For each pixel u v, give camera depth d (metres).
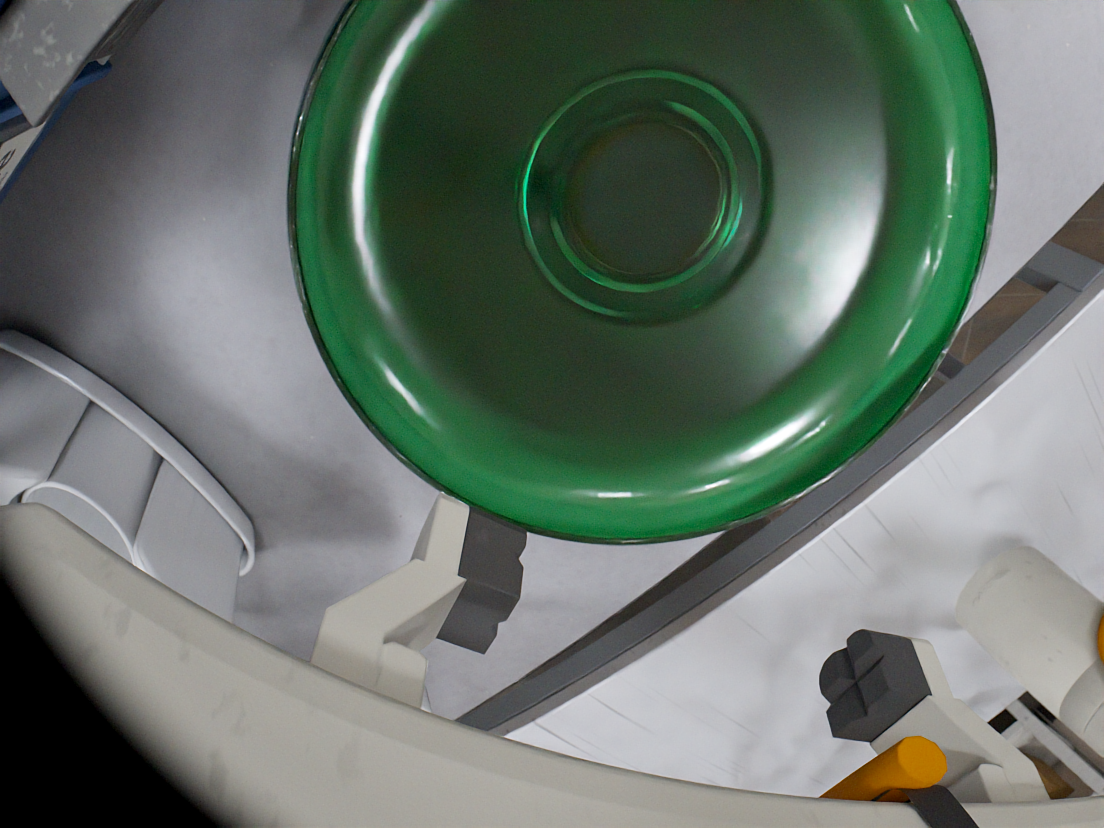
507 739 0.066
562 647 0.317
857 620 0.546
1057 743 1.487
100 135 0.212
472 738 0.063
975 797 0.096
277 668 0.056
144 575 0.054
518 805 0.057
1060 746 1.476
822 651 0.538
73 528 0.051
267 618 0.254
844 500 0.535
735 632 0.500
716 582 0.516
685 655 0.486
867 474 0.550
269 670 0.055
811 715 0.548
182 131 0.228
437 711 0.293
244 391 0.246
